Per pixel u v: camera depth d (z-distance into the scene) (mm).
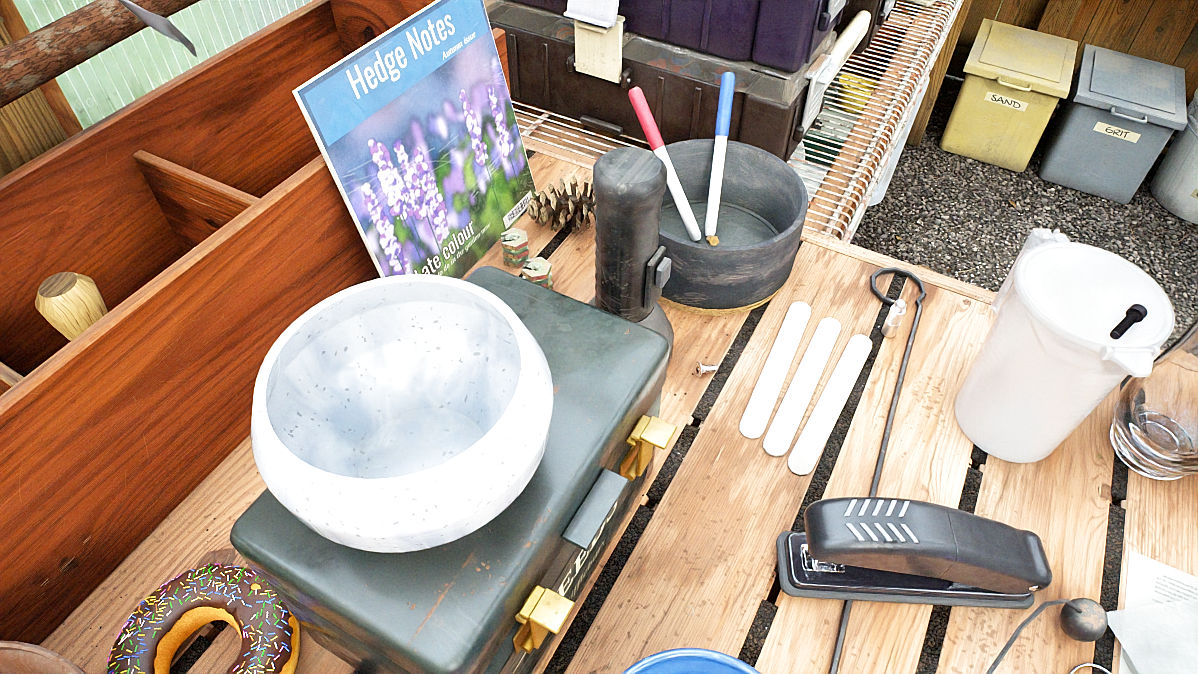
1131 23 2139
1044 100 1948
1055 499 499
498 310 326
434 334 369
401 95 533
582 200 657
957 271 1837
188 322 442
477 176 624
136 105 545
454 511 277
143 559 463
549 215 657
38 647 332
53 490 398
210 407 483
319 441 339
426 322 365
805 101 721
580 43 724
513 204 677
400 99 533
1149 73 1962
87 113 600
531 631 340
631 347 409
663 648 432
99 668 417
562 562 382
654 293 514
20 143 501
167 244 612
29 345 535
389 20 649
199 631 434
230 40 696
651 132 623
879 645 433
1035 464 518
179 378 451
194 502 491
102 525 437
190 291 436
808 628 440
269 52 632
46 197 508
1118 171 1971
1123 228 1958
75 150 515
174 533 476
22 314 522
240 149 643
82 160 522
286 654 401
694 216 682
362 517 270
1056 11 2142
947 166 2127
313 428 340
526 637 358
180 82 569
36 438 379
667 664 346
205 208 553
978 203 2024
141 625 405
